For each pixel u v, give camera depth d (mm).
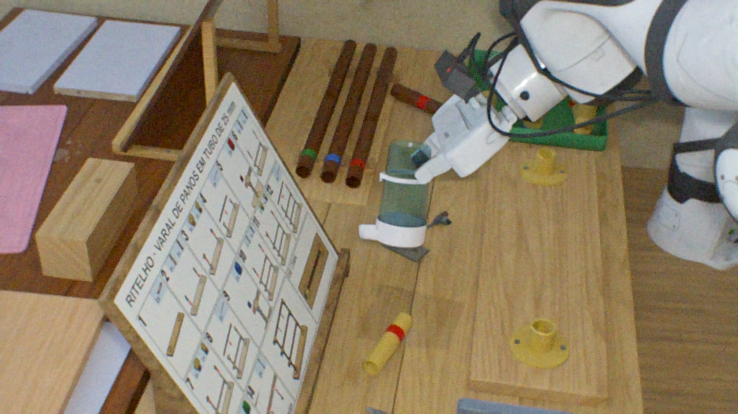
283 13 1965
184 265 1038
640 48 884
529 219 1479
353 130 1690
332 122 1709
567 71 1072
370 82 1826
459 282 1391
